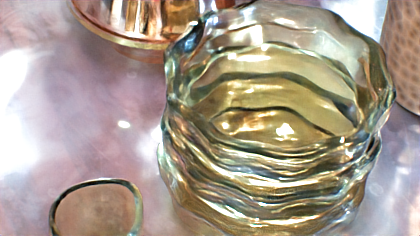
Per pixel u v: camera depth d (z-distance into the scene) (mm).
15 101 563
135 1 542
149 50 561
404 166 541
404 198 526
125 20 548
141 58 585
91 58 589
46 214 511
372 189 529
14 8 616
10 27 604
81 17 566
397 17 539
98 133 549
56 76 578
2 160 534
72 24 608
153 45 551
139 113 560
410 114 567
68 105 563
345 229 511
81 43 597
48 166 532
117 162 536
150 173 532
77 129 551
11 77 576
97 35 602
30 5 618
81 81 576
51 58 588
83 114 558
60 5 619
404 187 531
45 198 518
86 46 595
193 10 547
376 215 518
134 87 574
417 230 512
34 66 583
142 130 552
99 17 555
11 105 561
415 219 517
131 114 560
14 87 571
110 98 567
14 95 566
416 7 521
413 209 521
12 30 603
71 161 535
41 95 567
